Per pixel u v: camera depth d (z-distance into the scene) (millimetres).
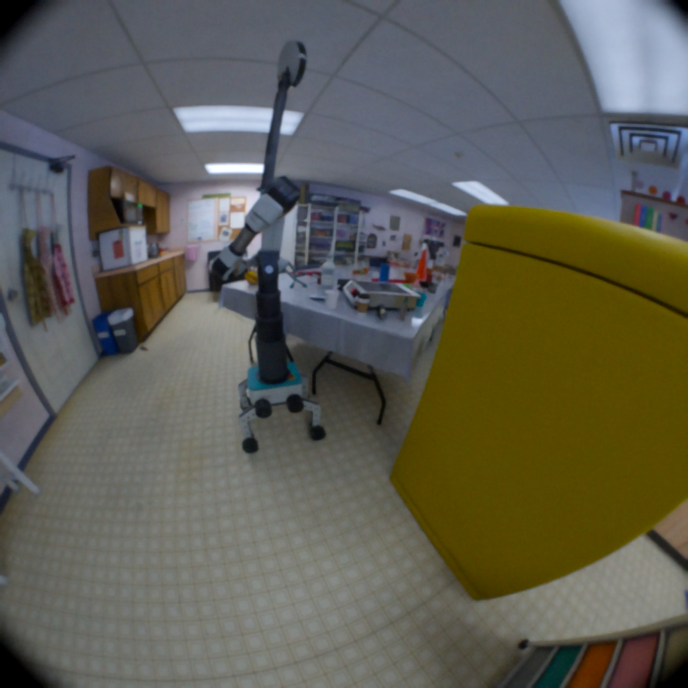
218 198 3321
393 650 287
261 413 1029
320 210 4374
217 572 483
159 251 2902
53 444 543
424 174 2682
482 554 463
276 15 284
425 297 1419
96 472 604
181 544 530
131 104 532
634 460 165
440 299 1774
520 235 401
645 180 494
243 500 832
